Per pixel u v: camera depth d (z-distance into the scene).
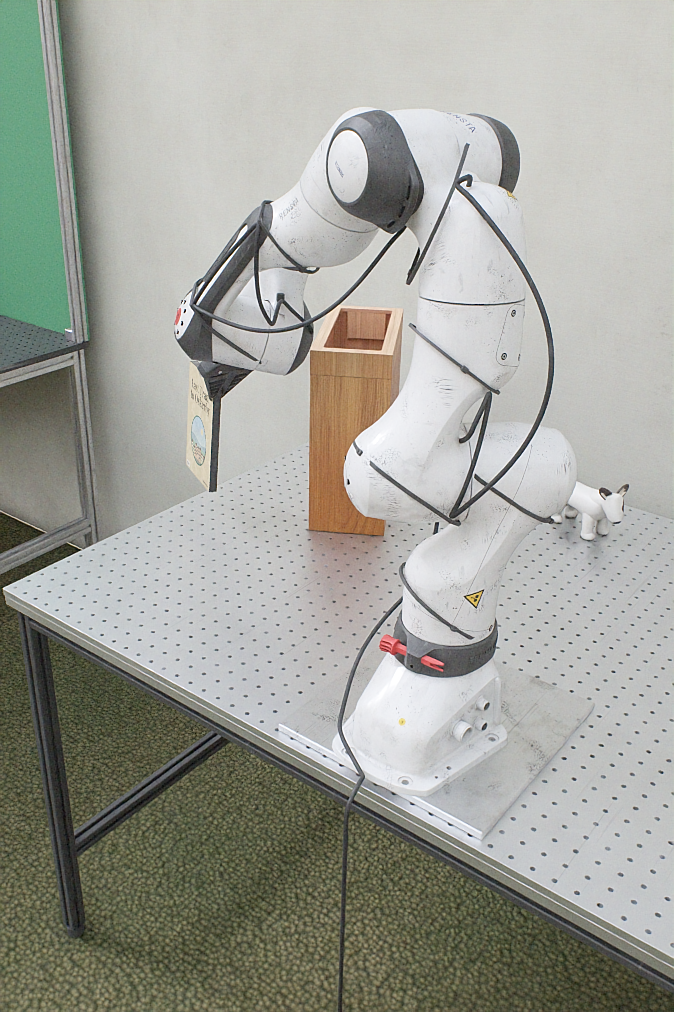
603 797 1.124
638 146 1.660
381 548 1.634
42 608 1.454
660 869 1.031
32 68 2.399
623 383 1.826
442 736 1.125
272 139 2.118
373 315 1.759
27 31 2.364
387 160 0.945
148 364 2.625
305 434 2.365
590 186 1.734
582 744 1.205
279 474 1.885
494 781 1.128
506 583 1.541
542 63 1.709
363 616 1.450
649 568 1.590
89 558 1.587
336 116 2.000
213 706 1.263
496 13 1.728
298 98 2.041
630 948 0.966
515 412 1.989
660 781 1.149
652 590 1.530
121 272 2.562
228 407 2.495
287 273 1.326
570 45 1.670
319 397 1.574
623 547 1.651
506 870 1.034
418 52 1.843
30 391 3.004
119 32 2.276
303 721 1.217
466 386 0.994
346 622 1.435
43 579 1.527
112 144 2.418
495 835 1.069
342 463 1.620
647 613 1.471
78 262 2.539
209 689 1.289
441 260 0.965
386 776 1.120
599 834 1.073
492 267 0.953
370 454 1.034
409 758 1.113
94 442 2.896
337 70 1.961
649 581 1.554
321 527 1.679
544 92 1.725
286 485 1.842
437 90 1.846
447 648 1.123
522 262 0.932
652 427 1.821
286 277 1.326
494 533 1.066
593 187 1.731
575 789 1.135
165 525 1.693
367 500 1.042
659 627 1.438
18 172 2.569
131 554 1.601
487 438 1.045
